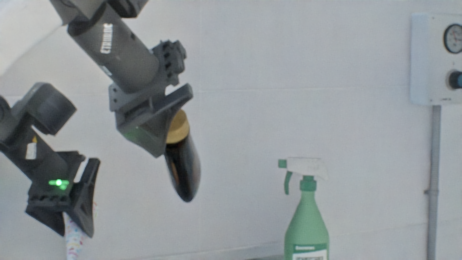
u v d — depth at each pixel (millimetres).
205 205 1677
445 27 1846
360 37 1821
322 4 1766
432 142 1925
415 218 1949
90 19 937
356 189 1856
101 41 946
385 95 1870
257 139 1720
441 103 1862
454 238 2017
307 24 1752
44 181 1260
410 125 1914
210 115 1663
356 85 1828
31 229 1509
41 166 1241
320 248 1610
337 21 1788
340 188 1834
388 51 1862
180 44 1046
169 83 986
